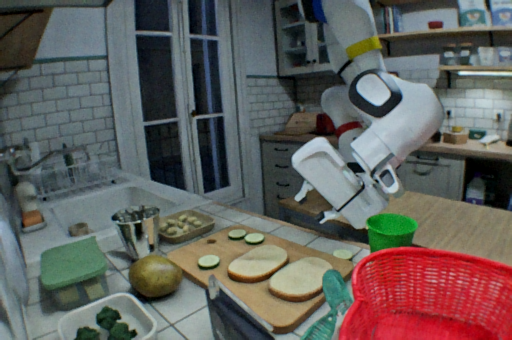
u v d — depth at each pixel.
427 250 0.373
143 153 2.025
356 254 0.565
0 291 0.276
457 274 0.347
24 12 0.593
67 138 1.604
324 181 0.536
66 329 0.339
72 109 1.603
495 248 0.566
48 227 0.774
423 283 0.371
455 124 2.053
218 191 2.570
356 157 0.513
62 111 1.561
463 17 1.692
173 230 0.697
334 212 0.566
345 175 0.519
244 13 2.467
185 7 2.082
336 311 0.284
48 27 1.402
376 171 0.478
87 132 1.693
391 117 0.479
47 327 0.369
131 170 1.937
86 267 0.441
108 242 0.682
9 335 0.228
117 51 1.744
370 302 0.364
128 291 0.482
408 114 0.459
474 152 1.508
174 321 0.407
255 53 2.625
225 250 0.588
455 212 0.797
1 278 0.316
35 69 1.398
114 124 1.805
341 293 0.311
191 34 2.168
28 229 0.730
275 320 0.378
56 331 0.363
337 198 0.546
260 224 0.751
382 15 2.087
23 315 0.380
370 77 0.505
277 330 0.371
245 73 2.541
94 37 1.623
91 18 1.582
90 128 1.702
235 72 2.490
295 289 0.423
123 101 1.832
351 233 0.809
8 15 0.579
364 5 0.568
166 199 1.024
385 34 2.085
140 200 1.206
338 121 0.939
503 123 1.776
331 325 0.264
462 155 1.581
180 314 0.423
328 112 0.975
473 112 1.928
